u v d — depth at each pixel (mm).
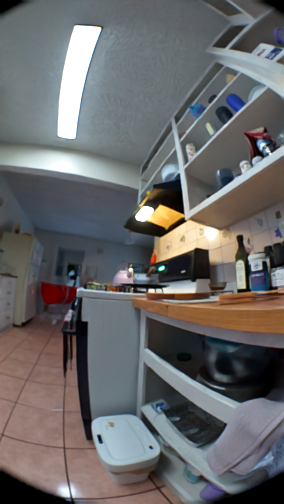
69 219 3402
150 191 876
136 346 543
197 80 726
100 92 879
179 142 936
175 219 1217
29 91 668
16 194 2268
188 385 246
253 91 330
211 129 642
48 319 2822
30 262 2226
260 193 503
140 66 654
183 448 143
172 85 811
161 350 539
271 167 360
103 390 421
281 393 99
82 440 264
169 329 582
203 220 792
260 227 607
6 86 492
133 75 738
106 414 371
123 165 1723
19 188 2113
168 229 1484
